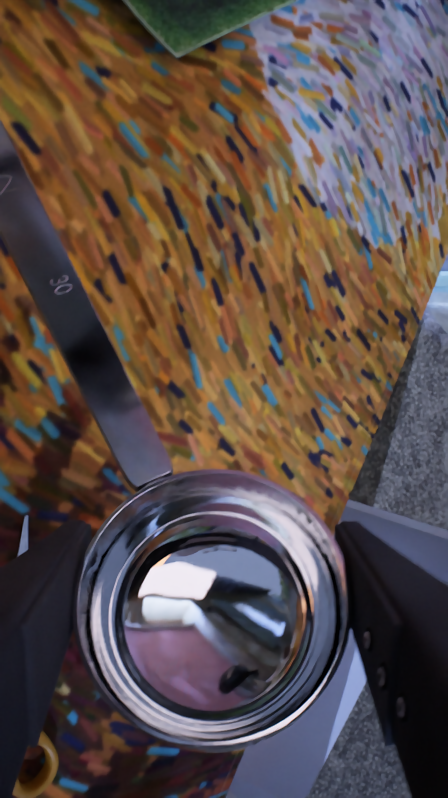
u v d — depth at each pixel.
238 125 0.482
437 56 0.630
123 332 0.441
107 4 0.403
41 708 0.093
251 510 0.135
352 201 0.575
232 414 0.515
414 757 0.082
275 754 1.457
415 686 0.082
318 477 0.593
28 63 0.376
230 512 0.137
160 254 0.452
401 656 0.088
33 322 0.399
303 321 0.554
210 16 0.437
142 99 0.428
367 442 0.634
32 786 0.429
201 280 0.478
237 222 0.493
